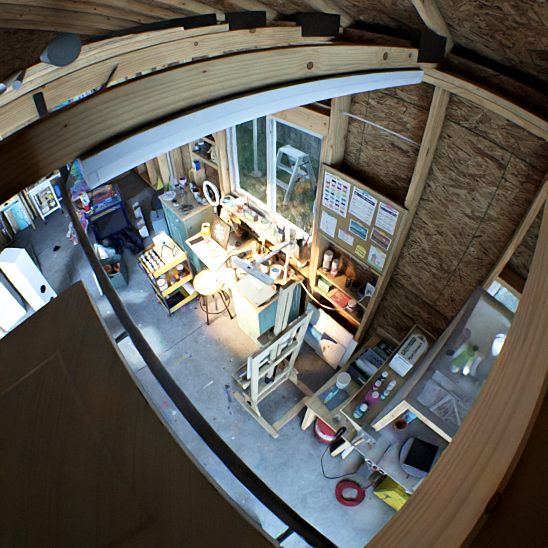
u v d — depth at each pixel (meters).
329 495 2.142
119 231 4.119
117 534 0.226
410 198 1.531
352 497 2.119
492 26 0.675
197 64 0.440
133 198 4.820
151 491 0.275
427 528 0.083
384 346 2.139
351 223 1.964
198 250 2.936
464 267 1.623
